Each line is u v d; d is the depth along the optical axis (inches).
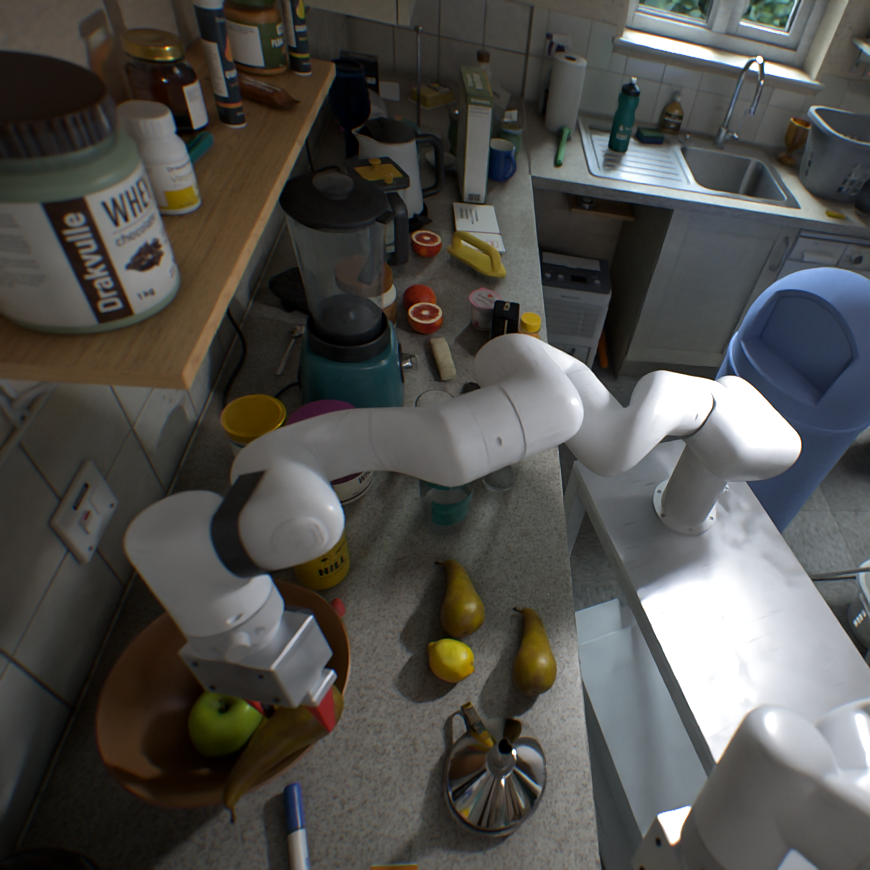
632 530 42.27
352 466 24.05
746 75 91.94
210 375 40.76
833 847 15.96
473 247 59.27
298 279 46.52
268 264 51.32
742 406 32.59
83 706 27.57
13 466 22.78
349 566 34.67
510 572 37.06
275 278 46.46
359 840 26.58
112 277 18.87
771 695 36.36
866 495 100.36
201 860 24.95
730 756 17.67
